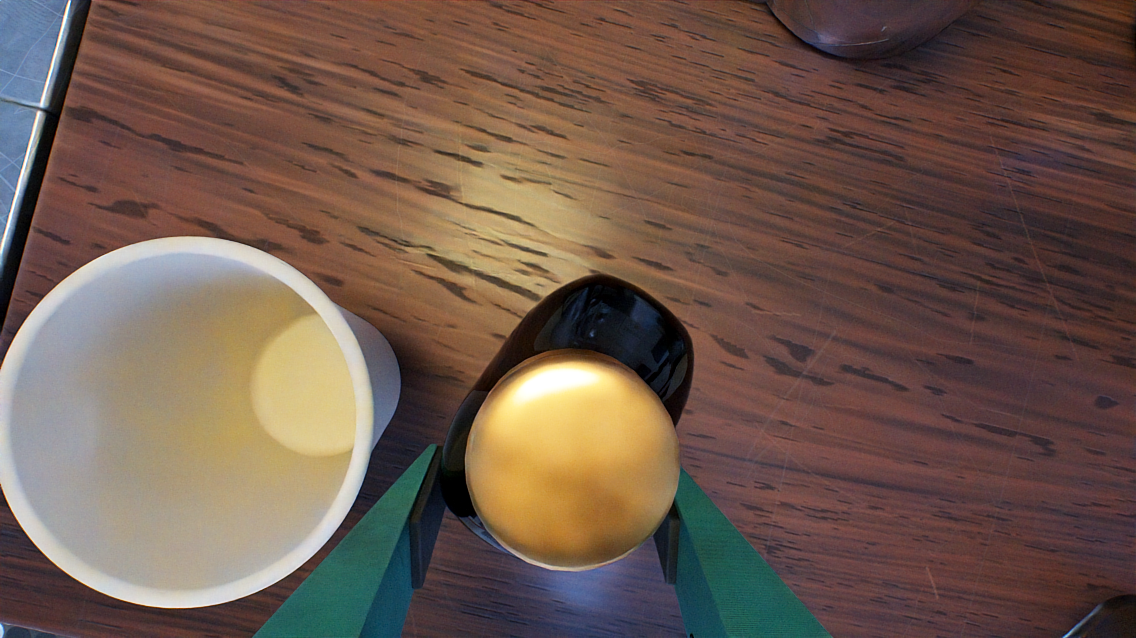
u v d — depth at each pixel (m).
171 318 0.175
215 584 0.142
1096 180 0.243
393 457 0.230
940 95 0.242
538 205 0.234
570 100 0.236
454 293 0.232
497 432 0.093
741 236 0.237
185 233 0.229
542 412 0.093
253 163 0.231
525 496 0.093
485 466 0.093
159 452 0.178
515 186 0.234
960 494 0.238
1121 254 0.243
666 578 0.128
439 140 0.234
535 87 0.236
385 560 0.107
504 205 0.234
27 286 0.226
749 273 0.237
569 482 0.093
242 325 0.205
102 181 0.228
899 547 0.236
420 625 0.228
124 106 0.229
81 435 0.157
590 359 0.095
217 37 0.231
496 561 0.230
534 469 0.093
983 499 0.238
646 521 0.093
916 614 0.236
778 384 0.236
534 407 0.093
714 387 0.235
